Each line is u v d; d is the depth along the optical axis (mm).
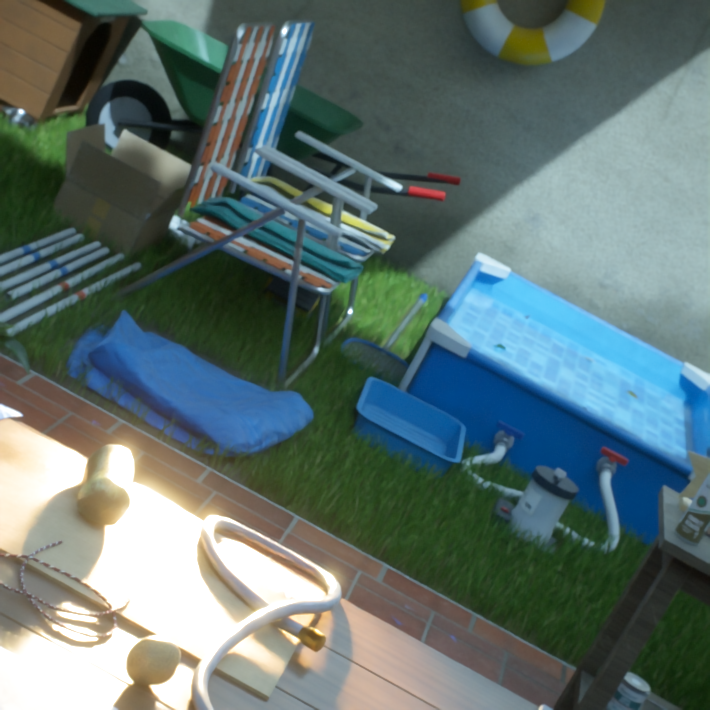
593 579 4837
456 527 4533
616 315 6977
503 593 4400
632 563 5119
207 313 5389
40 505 1789
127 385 4321
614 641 3789
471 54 6852
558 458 5357
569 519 4991
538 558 4641
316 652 1793
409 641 1931
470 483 5075
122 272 5269
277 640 1765
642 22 6711
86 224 5501
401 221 7047
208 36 6712
